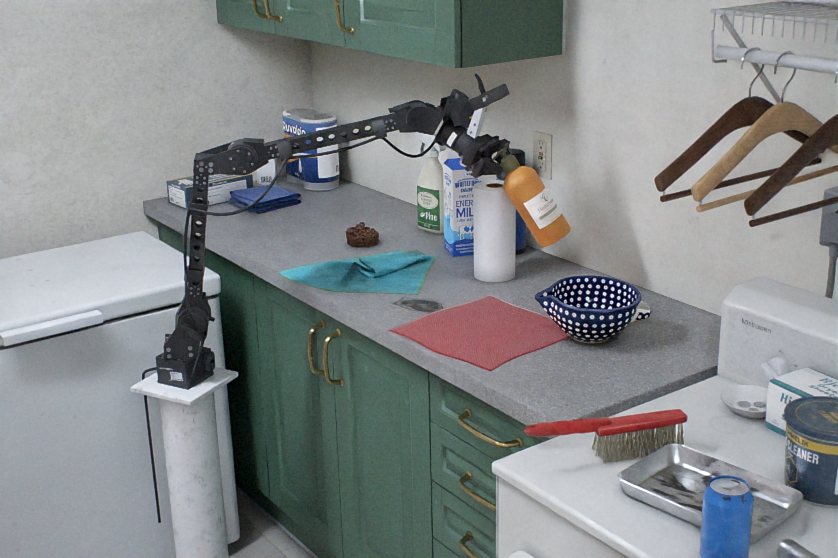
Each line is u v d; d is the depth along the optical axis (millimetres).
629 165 2565
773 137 2223
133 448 2937
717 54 1928
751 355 2053
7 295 2830
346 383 2674
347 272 2685
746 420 1952
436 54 2523
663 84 2430
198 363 2569
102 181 3344
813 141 1728
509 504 1839
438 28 2496
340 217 3210
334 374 2715
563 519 1727
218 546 2706
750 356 2055
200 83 3445
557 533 1747
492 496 2276
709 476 1768
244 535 3313
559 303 2252
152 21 3306
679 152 2433
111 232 3402
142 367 2891
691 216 2444
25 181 3210
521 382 2132
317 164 3457
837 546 1581
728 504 1483
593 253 2729
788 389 1863
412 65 3187
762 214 2285
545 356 2245
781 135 2206
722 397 1985
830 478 1657
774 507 1679
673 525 1642
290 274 2747
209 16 3406
